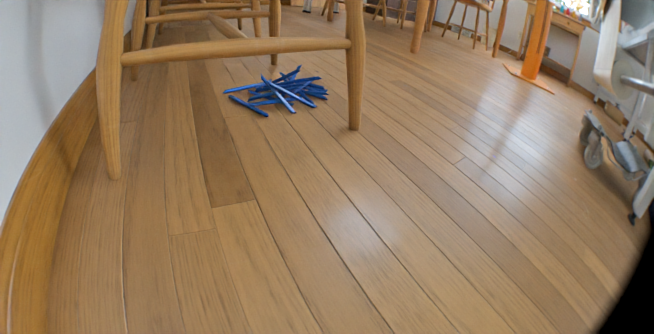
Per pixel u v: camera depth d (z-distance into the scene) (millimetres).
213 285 183
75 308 109
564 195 246
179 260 200
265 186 315
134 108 457
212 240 231
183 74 640
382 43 1270
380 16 3021
